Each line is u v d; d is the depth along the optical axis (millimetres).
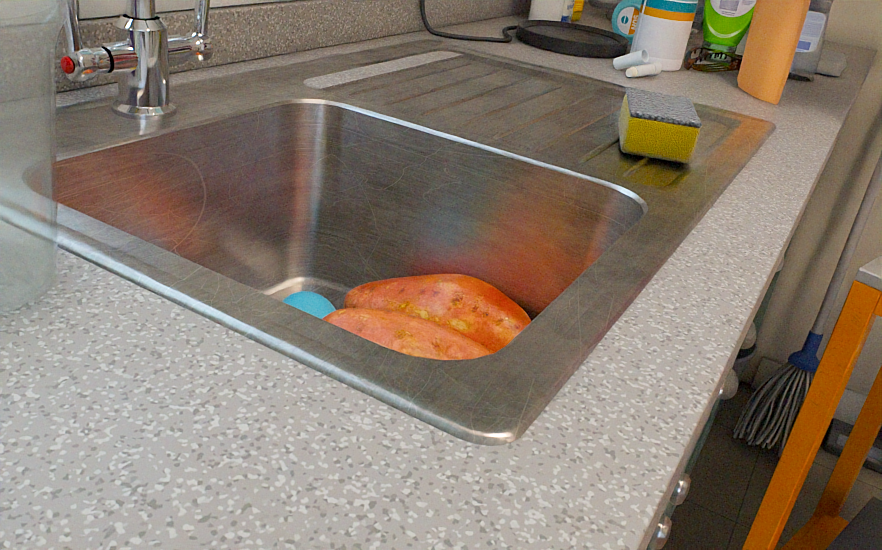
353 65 950
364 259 836
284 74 869
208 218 729
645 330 458
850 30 1733
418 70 998
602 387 399
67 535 274
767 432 1810
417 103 856
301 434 337
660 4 1145
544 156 723
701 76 1185
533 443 352
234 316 407
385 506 305
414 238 796
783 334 2029
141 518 285
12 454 305
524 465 337
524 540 299
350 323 653
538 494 322
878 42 1713
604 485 333
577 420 371
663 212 631
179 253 709
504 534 300
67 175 586
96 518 282
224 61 881
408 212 791
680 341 451
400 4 1150
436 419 353
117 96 715
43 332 380
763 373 2076
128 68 649
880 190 1807
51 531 274
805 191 737
